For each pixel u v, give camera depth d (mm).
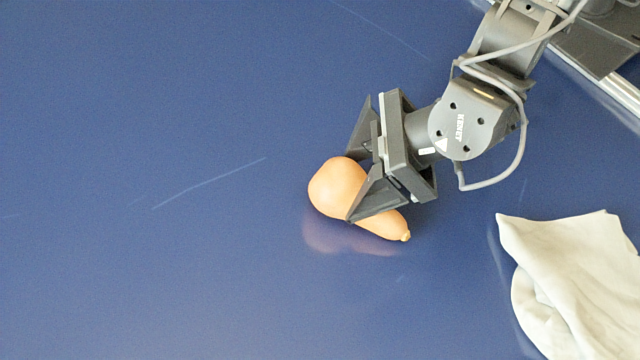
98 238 1013
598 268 1046
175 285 990
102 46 1179
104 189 1052
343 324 986
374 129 968
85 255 999
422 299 1014
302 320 983
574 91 1226
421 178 955
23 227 1011
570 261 1040
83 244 1007
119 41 1187
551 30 852
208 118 1129
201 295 987
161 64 1172
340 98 1173
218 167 1088
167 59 1178
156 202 1049
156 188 1060
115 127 1105
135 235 1021
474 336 995
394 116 968
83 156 1075
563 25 864
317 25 1244
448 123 863
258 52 1203
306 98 1166
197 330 962
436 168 1124
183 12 1230
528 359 986
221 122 1128
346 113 1159
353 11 1268
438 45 1248
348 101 1171
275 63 1195
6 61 1146
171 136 1107
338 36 1237
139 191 1055
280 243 1036
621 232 1087
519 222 1070
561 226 1081
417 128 950
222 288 994
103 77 1149
